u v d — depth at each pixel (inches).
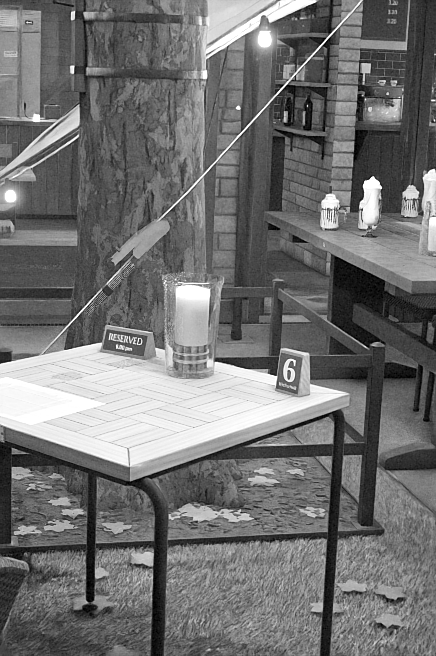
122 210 150.18
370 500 148.76
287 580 134.75
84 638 119.38
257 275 269.21
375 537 147.66
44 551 139.32
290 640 120.26
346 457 179.21
